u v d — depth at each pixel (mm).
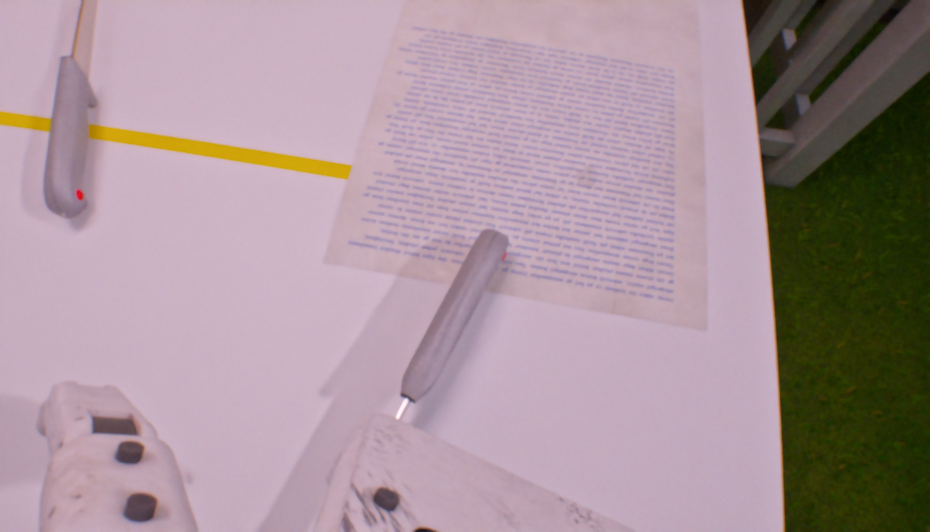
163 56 464
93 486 67
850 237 1298
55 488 68
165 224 398
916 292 1251
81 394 104
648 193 419
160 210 403
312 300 378
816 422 1122
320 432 343
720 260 399
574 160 429
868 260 1281
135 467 74
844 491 1066
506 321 376
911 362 1180
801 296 1238
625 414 352
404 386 314
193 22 480
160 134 430
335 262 389
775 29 943
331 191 413
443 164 424
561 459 340
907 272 1272
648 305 382
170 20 481
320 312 375
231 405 348
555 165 427
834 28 916
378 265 389
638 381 361
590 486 334
